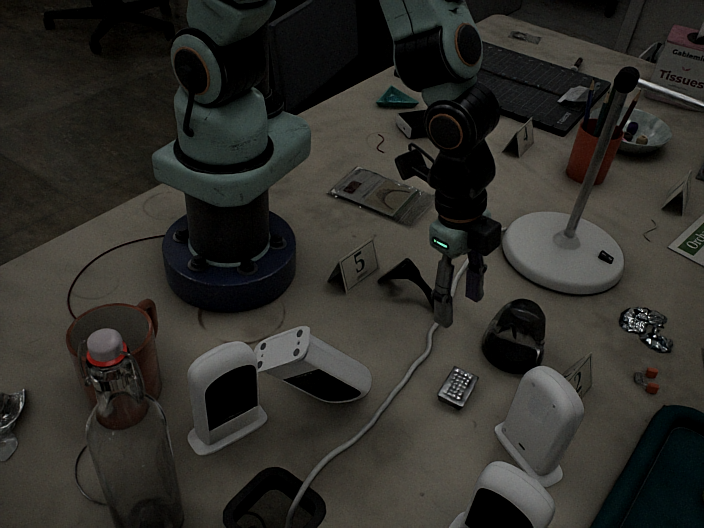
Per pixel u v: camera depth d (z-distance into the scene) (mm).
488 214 589
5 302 793
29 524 591
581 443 709
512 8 3826
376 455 676
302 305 833
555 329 839
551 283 886
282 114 821
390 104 1256
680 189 1049
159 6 3500
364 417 711
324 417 706
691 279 940
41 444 653
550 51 1544
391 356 780
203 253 800
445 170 539
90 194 2194
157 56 3037
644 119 1258
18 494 612
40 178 2238
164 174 736
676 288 921
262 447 672
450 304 628
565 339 826
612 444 711
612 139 1071
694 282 935
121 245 888
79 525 594
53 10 3339
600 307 878
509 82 1363
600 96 1366
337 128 1182
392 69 1393
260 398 718
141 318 676
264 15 631
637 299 896
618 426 730
